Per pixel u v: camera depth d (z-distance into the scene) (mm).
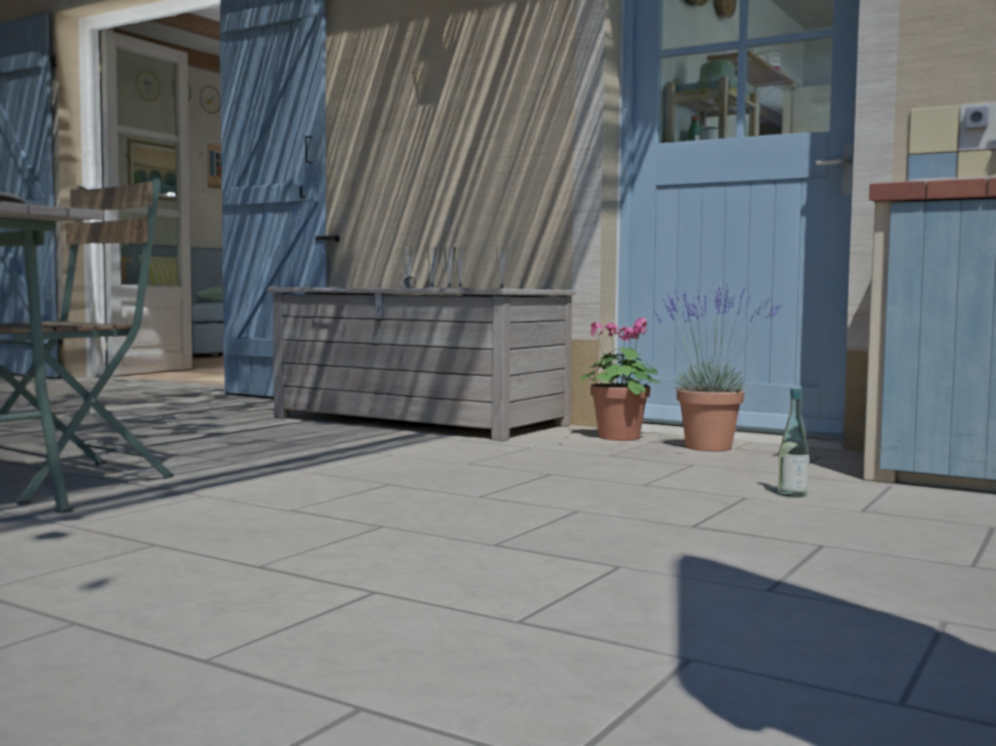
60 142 5831
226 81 4991
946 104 3311
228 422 4105
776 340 3881
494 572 1962
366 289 3919
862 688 1399
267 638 1576
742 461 3284
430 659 1493
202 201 8915
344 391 4048
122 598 1772
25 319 6011
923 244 2813
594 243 4028
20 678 1404
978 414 2763
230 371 5107
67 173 5880
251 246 4971
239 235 5011
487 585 1876
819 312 3787
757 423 3909
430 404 3816
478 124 4286
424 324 3807
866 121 3447
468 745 1216
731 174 3925
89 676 1415
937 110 3316
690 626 1652
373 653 1515
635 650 1540
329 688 1381
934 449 2829
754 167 3875
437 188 4420
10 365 6122
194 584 1861
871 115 3437
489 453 3400
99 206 2934
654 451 3468
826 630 1639
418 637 1588
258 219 4933
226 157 5025
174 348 6550
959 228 2759
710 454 3418
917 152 3357
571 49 4029
